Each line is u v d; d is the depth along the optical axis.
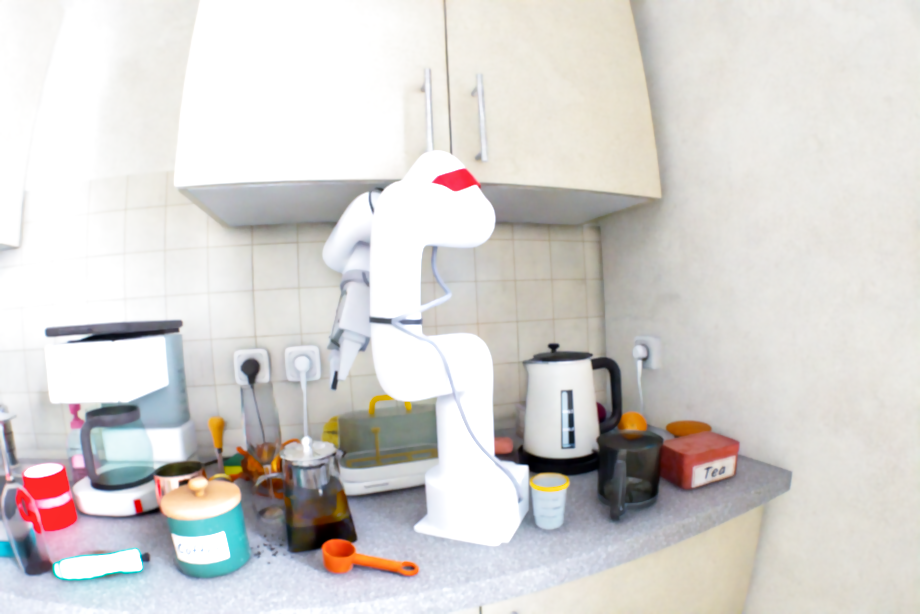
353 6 0.651
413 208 0.481
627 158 0.821
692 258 0.861
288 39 0.621
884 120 0.413
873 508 0.459
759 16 0.577
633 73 0.828
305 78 0.635
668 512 0.568
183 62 0.849
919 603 0.333
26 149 0.705
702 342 0.848
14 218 0.696
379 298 0.497
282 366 0.949
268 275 0.935
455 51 0.709
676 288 0.917
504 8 0.736
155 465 0.691
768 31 0.570
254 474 0.686
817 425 0.581
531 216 1.035
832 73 0.477
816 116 0.528
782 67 0.566
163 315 0.862
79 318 0.795
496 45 0.732
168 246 0.861
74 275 0.787
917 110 0.354
